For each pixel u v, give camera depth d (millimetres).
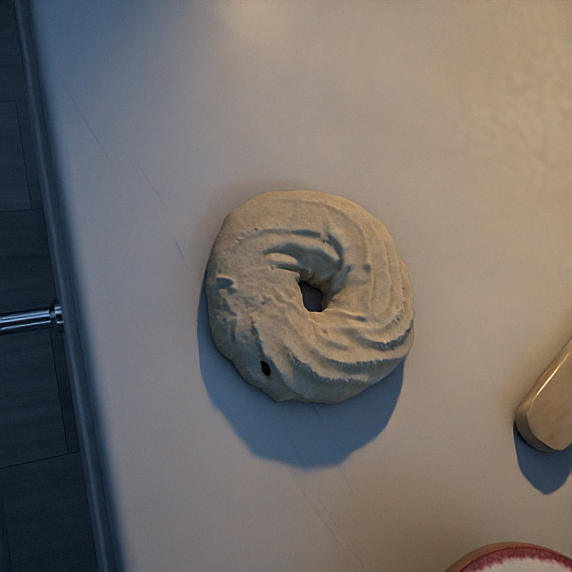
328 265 174
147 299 169
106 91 181
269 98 196
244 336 162
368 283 173
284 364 161
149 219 175
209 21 198
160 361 165
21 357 910
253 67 198
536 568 145
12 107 1006
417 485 176
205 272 175
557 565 145
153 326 167
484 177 212
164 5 194
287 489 166
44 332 928
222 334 163
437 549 173
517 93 226
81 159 174
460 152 212
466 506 179
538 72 232
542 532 183
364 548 167
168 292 171
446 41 223
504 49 230
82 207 170
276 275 167
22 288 936
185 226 177
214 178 184
